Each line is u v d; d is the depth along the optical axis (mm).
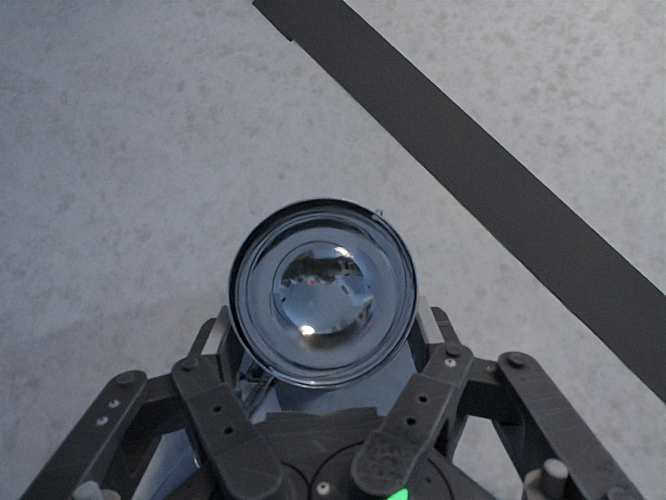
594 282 189
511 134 205
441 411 111
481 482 179
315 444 111
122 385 134
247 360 198
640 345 182
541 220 196
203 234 212
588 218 194
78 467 107
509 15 217
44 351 209
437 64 216
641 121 200
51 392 205
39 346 209
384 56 219
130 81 232
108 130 228
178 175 219
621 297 186
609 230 192
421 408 113
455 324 192
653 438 175
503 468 179
